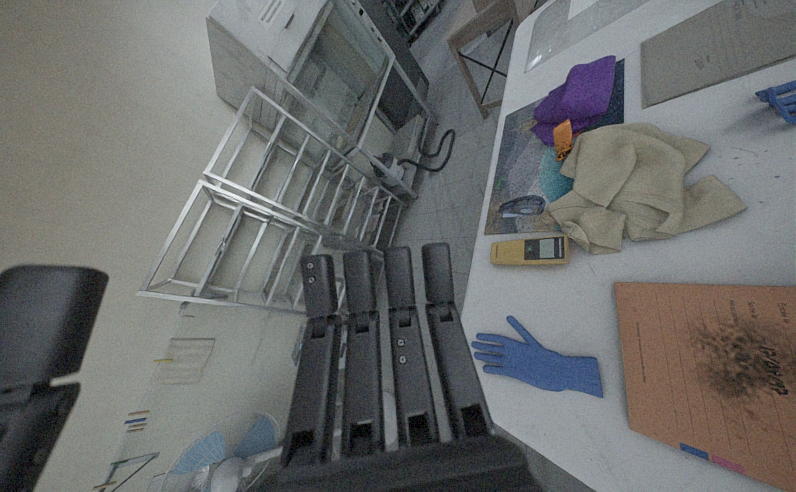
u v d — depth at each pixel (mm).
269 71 1111
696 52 365
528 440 358
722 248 278
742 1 340
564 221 418
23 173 928
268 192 1664
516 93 664
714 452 231
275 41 1114
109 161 1103
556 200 448
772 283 244
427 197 1989
